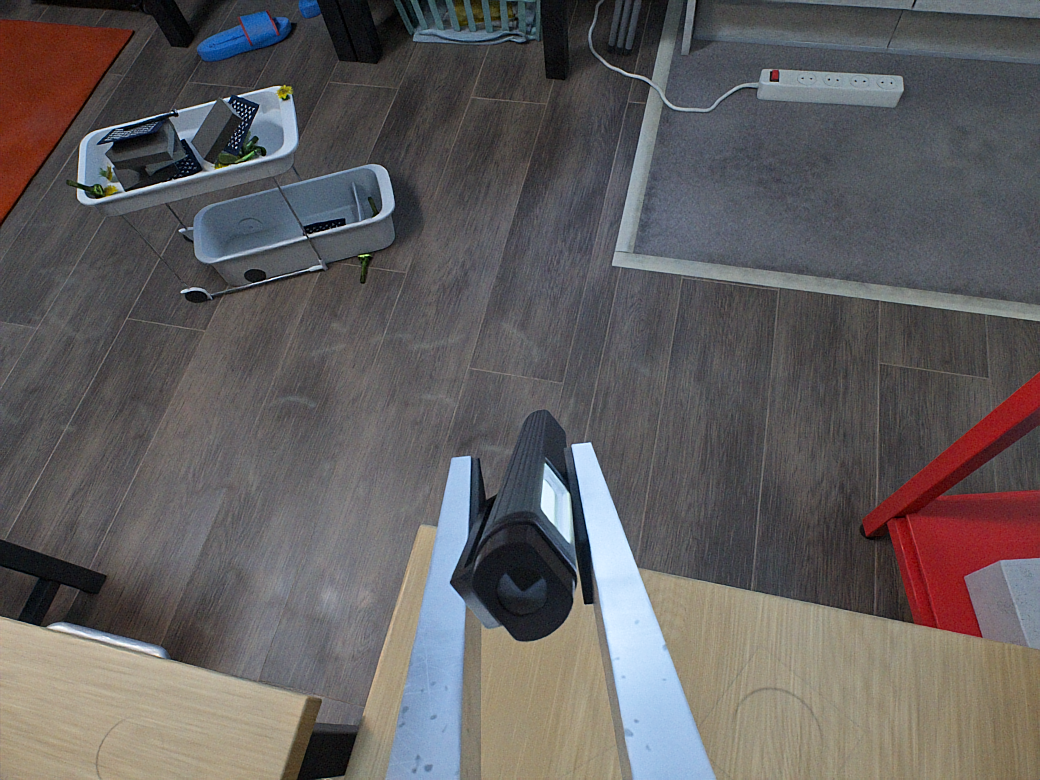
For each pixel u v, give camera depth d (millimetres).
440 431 1324
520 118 1672
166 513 1297
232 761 382
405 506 1264
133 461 1351
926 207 1457
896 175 1501
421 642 119
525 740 410
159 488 1321
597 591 128
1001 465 1205
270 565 1237
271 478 1311
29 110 1828
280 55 1849
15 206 1685
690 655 423
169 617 1211
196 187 1245
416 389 1369
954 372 1289
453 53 1795
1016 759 386
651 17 1792
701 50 1722
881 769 389
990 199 1453
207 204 1634
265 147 1299
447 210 1564
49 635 421
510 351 1389
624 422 1300
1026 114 1545
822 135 1568
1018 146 1508
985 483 1194
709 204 1509
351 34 1733
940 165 1503
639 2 1601
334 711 1121
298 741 390
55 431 1396
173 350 1459
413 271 1497
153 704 399
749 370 1326
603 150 1604
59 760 390
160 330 1484
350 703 1125
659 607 437
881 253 1417
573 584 98
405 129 1688
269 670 1157
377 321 1448
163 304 1514
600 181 1564
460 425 1326
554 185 1570
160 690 402
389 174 1627
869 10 1587
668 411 1303
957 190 1470
